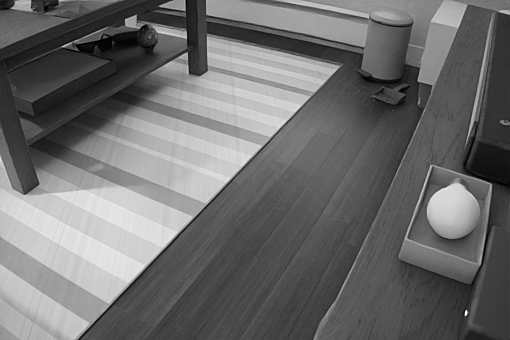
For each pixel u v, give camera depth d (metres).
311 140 1.486
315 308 0.947
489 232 0.451
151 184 1.263
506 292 0.380
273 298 0.967
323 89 1.798
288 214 1.190
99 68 1.466
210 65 1.941
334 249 1.091
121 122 1.533
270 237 1.119
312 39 2.224
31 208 1.160
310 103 1.696
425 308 0.404
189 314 0.925
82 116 1.562
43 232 1.090
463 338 0.364
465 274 0.422
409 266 0.447
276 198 1.241
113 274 0.994
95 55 1.552
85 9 1.203
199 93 1.722
